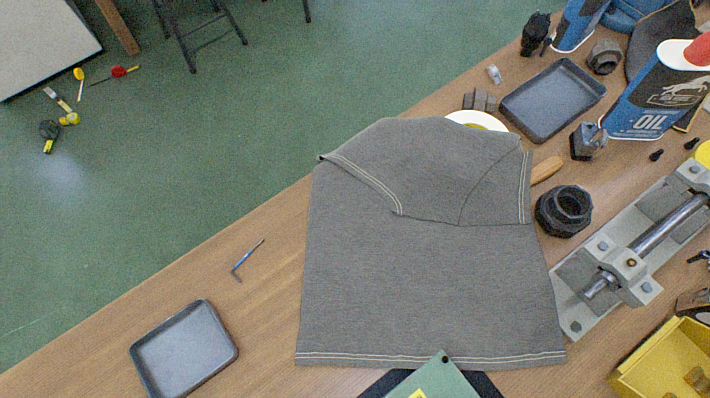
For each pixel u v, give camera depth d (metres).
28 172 1.698
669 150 0.679
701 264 0.602
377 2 1.994
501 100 0.706
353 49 1.881
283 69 1.853
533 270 0.598
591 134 0.651
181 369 0.575
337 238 0.639
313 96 1.784
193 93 1.823
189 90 1.831
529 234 0.625
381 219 0.648
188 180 1.645
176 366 0.577
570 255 0.603
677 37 0.763
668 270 0.601
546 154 0.687
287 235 0.652
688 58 0.548
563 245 0.623
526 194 0.629
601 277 0.487
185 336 0.593
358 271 0.612
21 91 1.876
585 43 0.779
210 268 0.636
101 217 1.598
